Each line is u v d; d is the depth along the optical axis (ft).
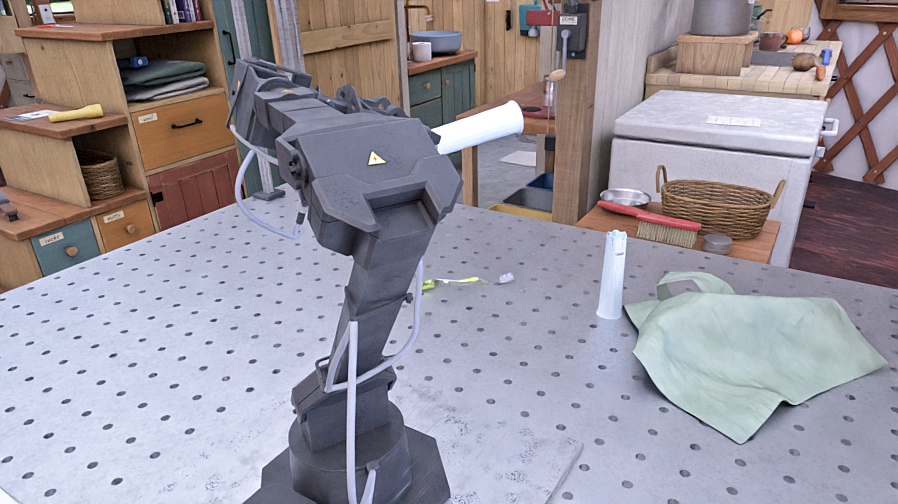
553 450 2.407
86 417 2.721
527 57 15.914
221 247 4.345
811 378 2.810
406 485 2.186
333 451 2.057
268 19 8.786
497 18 15.927
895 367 2.879
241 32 4.666
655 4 7.594
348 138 1.323
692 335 2.895
